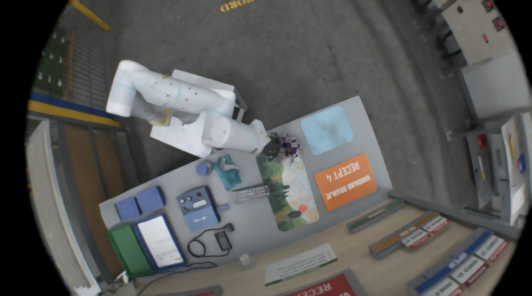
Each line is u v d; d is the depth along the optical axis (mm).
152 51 2135
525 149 1228
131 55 2133
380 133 2124
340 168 1204
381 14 2170
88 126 1427
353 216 1202
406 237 674
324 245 985
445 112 2140
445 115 2138
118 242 1179
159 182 1199
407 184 2110
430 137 2128
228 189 1195
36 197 876
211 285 929
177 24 2147
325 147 1210
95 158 1431
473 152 1826
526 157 1225
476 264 338
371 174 1205
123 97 615
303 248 1045
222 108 836
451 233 564
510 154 1226
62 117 1093
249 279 898
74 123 1241
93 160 1476
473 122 2016
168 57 2133
